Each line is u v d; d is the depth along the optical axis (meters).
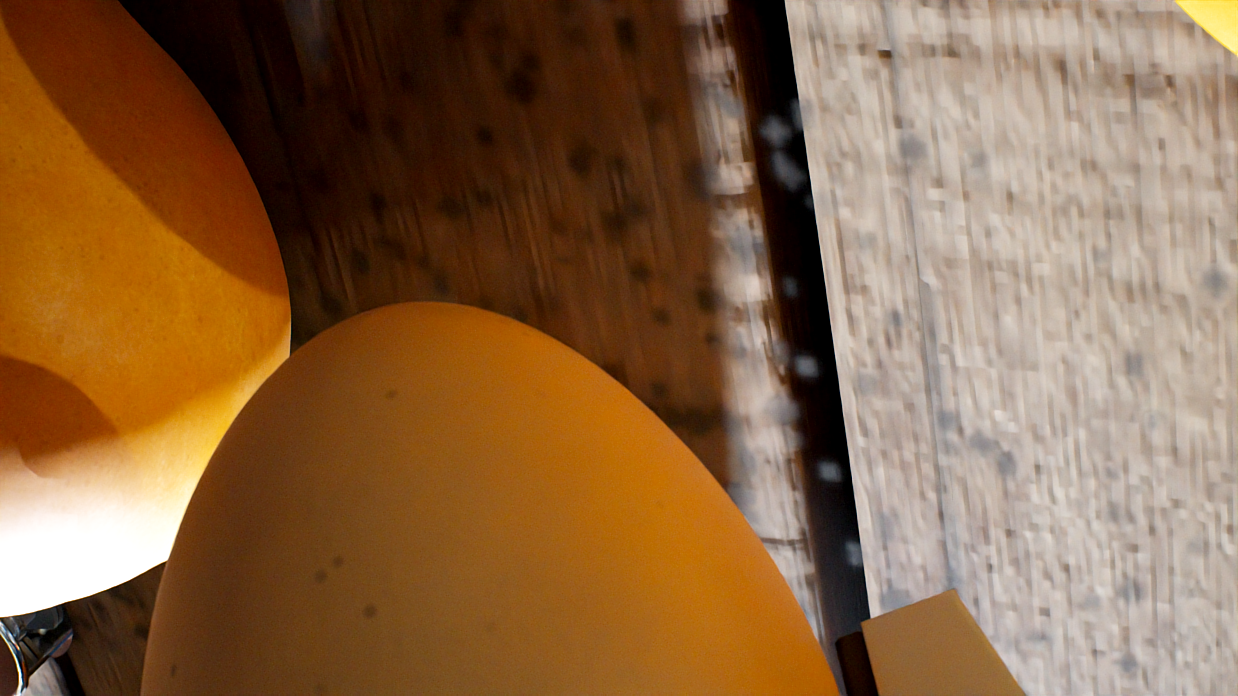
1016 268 0.171
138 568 0.175
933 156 0.169
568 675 0.096
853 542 0.209
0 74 0.160
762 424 0.192
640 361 0.195
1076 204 0.165
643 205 0.184
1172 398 0.171
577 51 0.178
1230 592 0.179
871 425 0.187
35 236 0.156
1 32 0.162
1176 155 0.159
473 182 0.192
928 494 0.189
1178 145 0.158
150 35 0.200
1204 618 0.182
